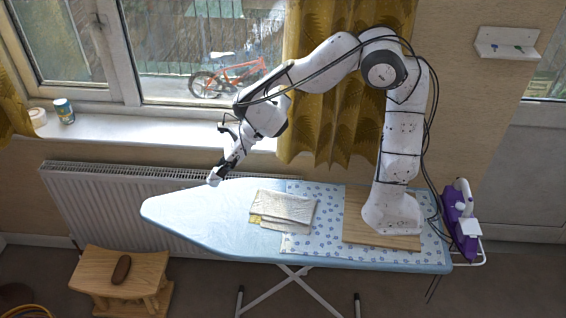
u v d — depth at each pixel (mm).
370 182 1901
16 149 1911
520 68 1459
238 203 1562
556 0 1289
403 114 1140
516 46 1382
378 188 1370
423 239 1453
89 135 1804
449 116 1622
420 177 1858
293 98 1471
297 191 1610
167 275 2310
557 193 2225
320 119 1519
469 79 1504
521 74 1475
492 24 1358
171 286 2223
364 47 1063
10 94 1603
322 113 1508
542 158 2065
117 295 1929
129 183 1867
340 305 2198
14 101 1626
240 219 1506
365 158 1802
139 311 2115
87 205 1998
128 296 1926
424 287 2282
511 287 2287
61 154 1913
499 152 2057
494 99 1554
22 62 1775
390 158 1199
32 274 2294
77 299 2191
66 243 2392
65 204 2005
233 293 2238
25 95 1877
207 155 1854
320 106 1563
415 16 1302
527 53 1353
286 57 1393
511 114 1595
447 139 1700
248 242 1433
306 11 1310
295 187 1625
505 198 2278
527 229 2419
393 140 1193
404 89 1092
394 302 2214
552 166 2096
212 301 2202
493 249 2470
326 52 1071
